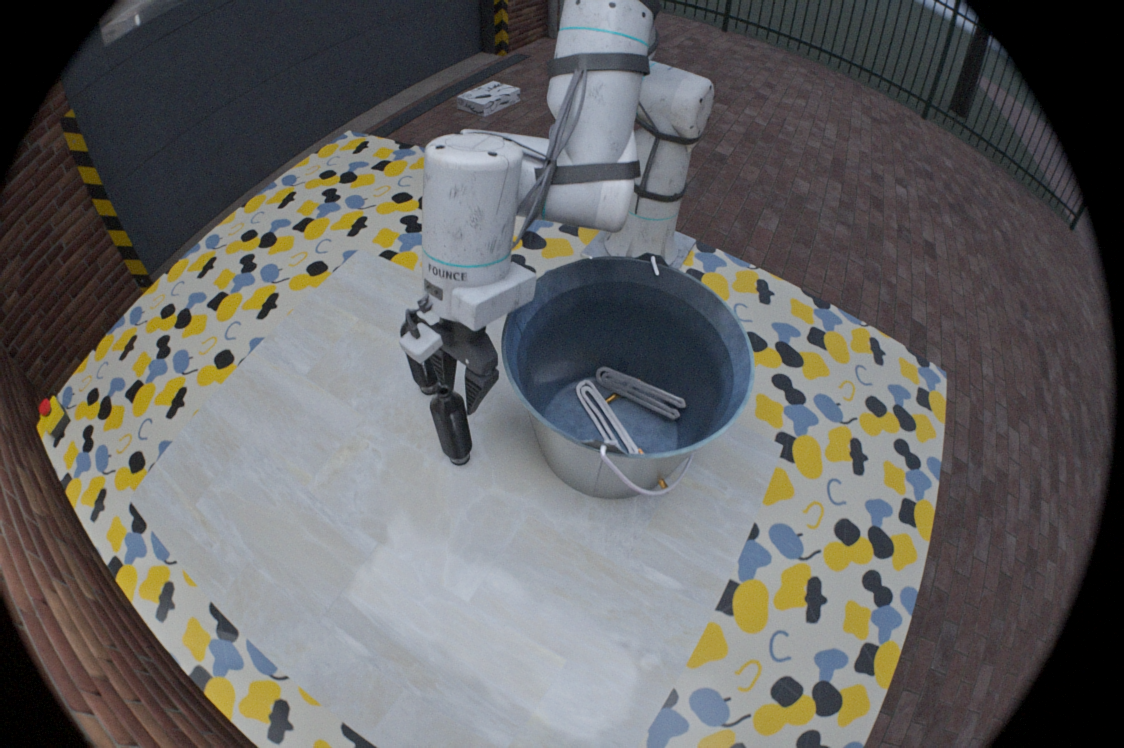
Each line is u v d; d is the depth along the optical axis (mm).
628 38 468
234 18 1803
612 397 881
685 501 794
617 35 464
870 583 699
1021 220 3006
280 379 913
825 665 629
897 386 925
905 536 741
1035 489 1557
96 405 868
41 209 1260
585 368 894
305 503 779
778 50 4464
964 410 1812
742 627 677
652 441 847
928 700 1137
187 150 2067
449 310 570
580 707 618
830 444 850
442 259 530
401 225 1160
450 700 620
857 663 624
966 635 1248
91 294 1736
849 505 782
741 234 2374
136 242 2043
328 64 2587
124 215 1891
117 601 844
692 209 2465
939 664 1208
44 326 1510
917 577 695
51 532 761
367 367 930
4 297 1220
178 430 844
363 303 1019
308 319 996
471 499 794
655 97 765
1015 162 3397
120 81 1437
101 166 1610
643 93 772
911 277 2299
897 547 731
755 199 2562
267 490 787
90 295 1732
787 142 3018
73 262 1559
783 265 2261
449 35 3334
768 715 594
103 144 1554
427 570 728
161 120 1807
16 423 979
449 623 685
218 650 624
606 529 770
